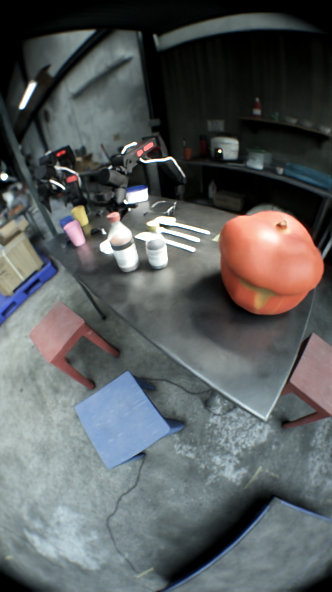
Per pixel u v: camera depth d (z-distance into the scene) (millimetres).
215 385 323
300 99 560
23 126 2816
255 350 354
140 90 1215
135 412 546
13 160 6426
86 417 538
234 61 535
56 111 2042
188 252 577
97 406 564
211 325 405
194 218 727
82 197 845
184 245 591
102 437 492
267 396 291
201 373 341
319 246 1352
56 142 2963
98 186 2877
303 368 552
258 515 373
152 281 511
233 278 345
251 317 404
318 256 254
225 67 632
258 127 1027
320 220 975
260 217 327
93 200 2807
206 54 559
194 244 602
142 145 514
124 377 628
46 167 480
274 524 310
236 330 389
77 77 1175
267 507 386
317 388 492
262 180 1443
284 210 1301
